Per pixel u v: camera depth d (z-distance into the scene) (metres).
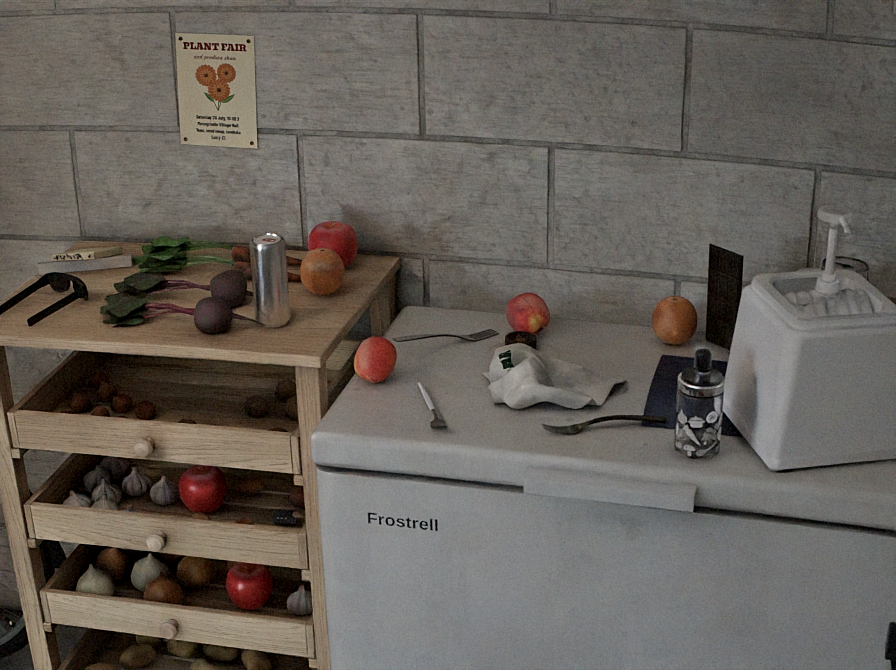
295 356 2.372
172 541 2.662
